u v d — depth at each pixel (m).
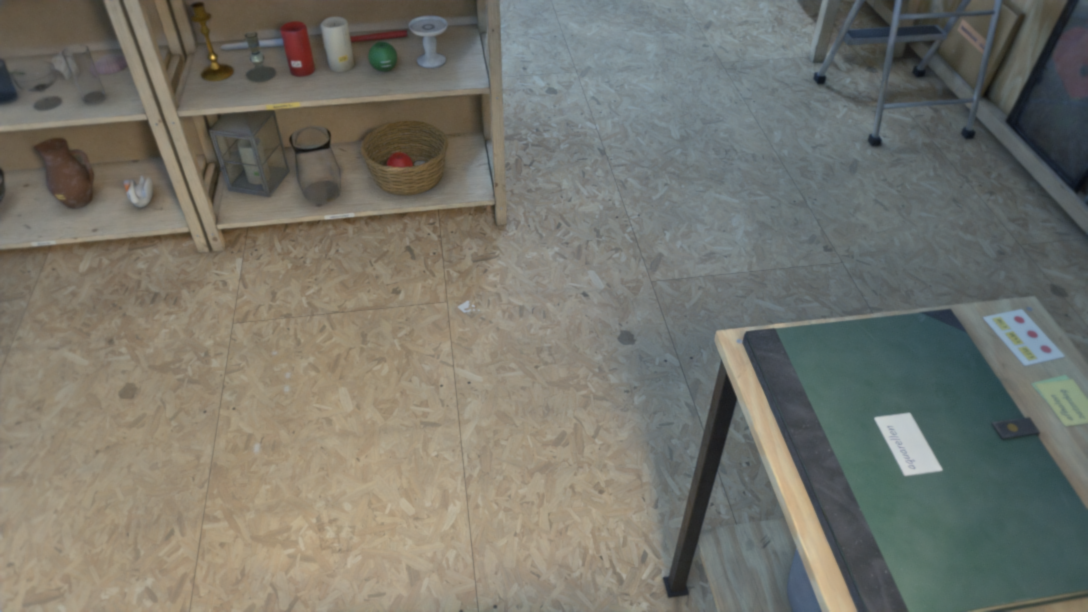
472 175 2.588
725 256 2.482
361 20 2.433
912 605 0.891
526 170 2.779
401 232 2.546
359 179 2.568
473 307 2.319
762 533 1.606
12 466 1.928
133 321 2.267
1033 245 2.536
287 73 2.276
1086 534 0.953
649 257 2.475
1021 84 2.857
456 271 2.423
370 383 2.121
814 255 2.490
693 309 2.322
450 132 2.751
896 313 1.242
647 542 1.811
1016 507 0.978
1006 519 0.967
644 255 2.481
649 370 2.162
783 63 3.316
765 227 2.581
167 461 1.945
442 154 2.467
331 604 1.703
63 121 2.106
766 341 1.165
